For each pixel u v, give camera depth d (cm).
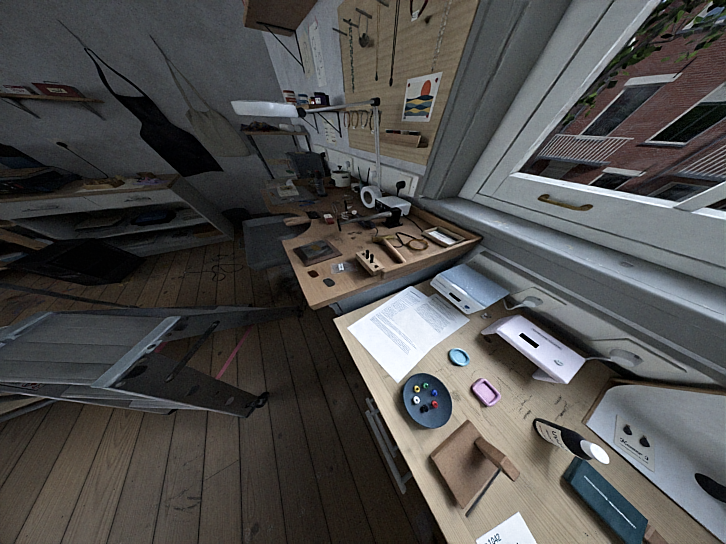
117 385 34.0
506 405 32.8
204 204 166.2
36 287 128.8
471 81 35.1
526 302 43.2
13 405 63.2
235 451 68.5
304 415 77.5
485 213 51.2
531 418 31.4
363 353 39.4
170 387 43.4
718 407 25.8
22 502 58.1
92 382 33.9
